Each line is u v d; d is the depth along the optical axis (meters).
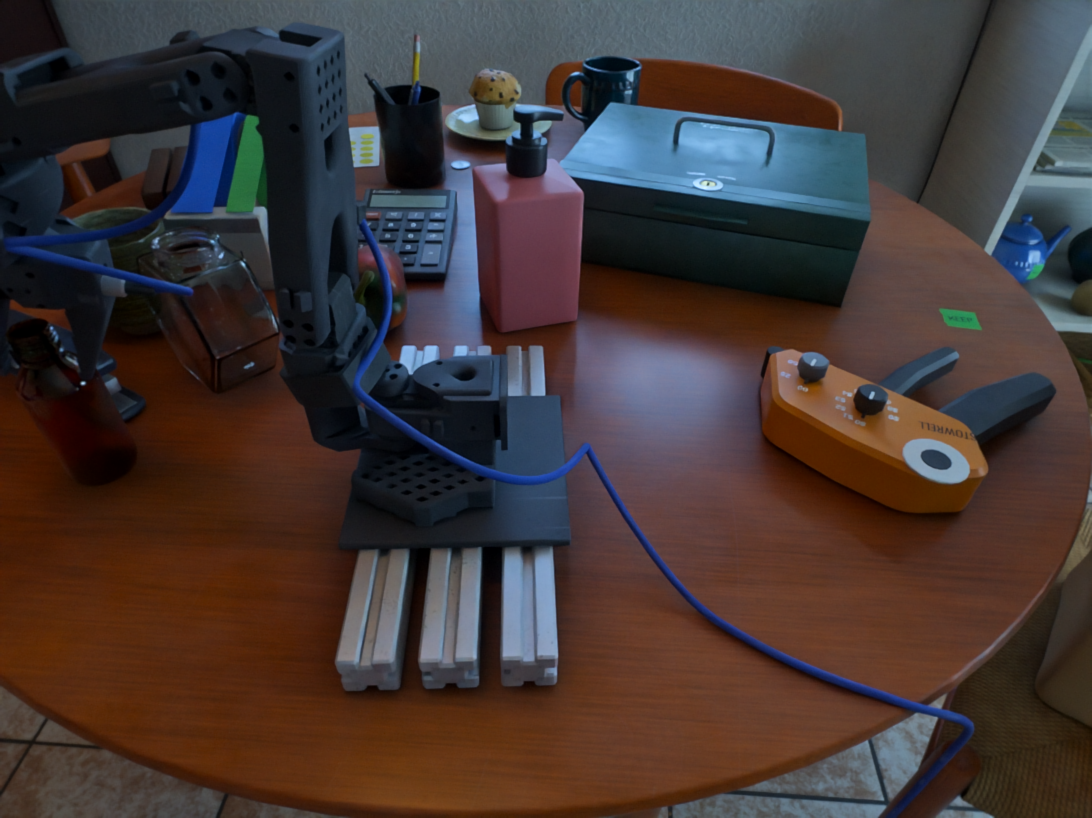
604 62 1.017
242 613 0.410
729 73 1.198
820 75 1.392
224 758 0.348
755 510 0.482
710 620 0.412
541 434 0.480
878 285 0.719
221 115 0.292
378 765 0.347
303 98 0.285
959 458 0.464
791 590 0.433
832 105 1.129
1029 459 0.528
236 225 0.630
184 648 0.392
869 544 0.462
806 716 0.372
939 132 1.451
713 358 0.615
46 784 1.037
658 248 0.702
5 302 0.390
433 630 0.371
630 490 0.493
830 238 0.645
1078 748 0.677
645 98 1.263
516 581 0.396
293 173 0.305
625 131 0.777
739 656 0.398
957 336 0.652
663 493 0.491
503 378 0.411
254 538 0.452
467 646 0.364
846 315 0.674
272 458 0.507
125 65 0.308
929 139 1.461
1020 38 1.199
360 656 0.363
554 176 0.580
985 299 0.704
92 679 0.377
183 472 0.494
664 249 0.701
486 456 0.427
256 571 0.432
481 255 0.634
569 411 0.555
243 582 0.426
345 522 0.417
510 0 1.337
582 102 1.007
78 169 1.197
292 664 0.387
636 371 0.597
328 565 0.437
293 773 0.343
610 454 0.520
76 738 1.089
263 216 0.637
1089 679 0.658
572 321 0.653
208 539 0.450
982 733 0.678
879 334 0.651
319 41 0.295
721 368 0.604
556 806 0.335
